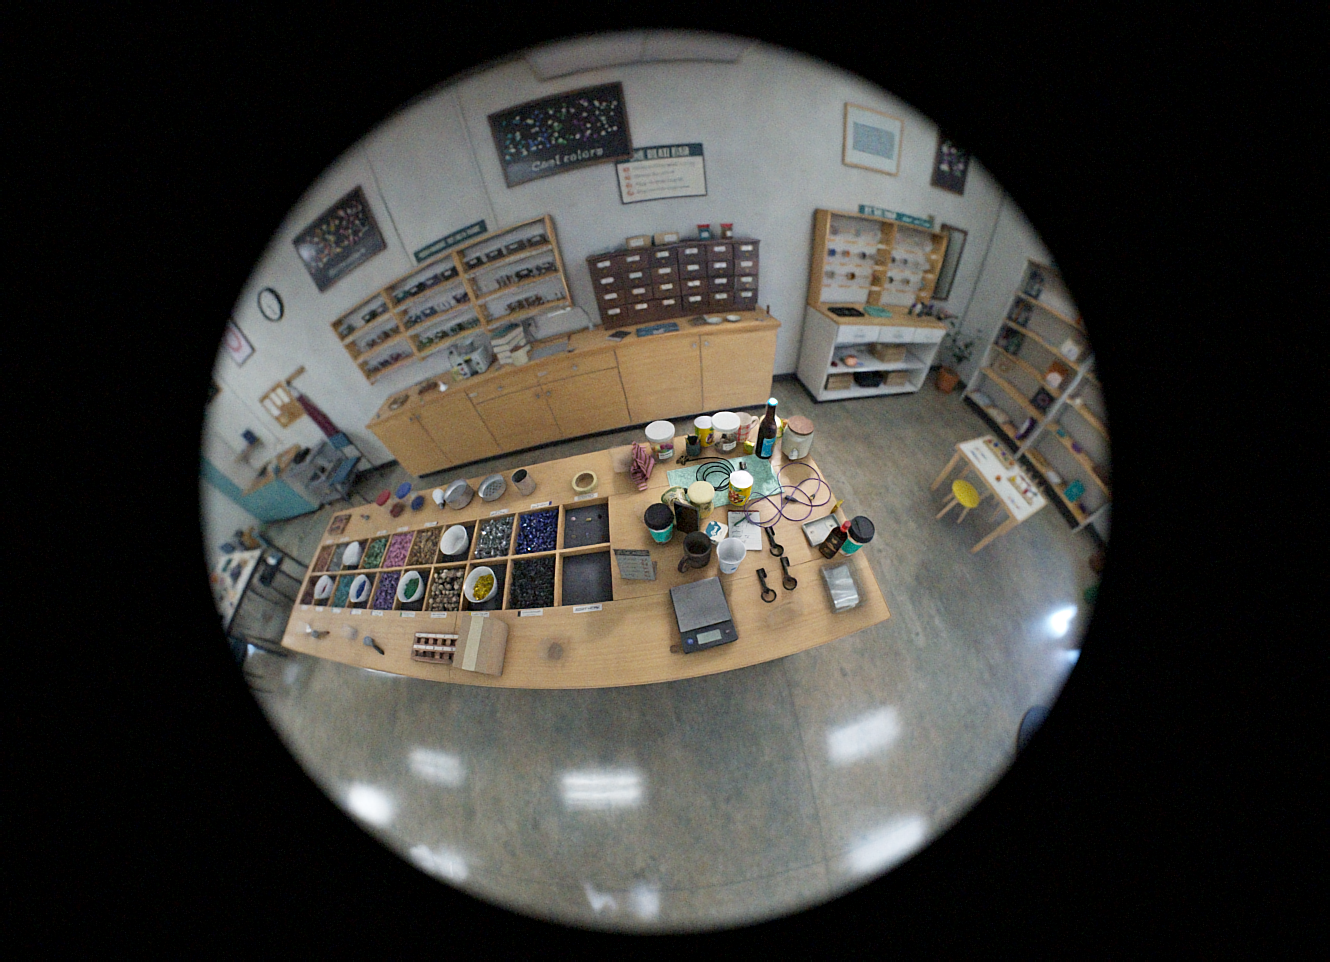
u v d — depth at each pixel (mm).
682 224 1716
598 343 2009
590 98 937
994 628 1092
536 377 2088
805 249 1868
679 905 576
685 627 741
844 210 1570
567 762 1131
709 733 1183
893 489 1917
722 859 729
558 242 1710
